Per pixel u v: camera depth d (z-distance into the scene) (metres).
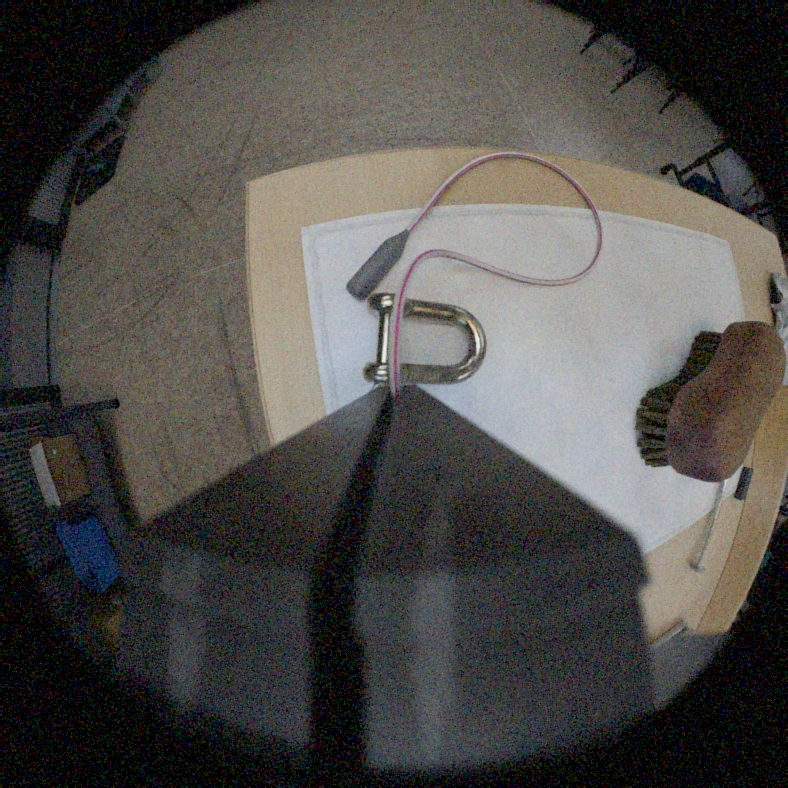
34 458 0.547
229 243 0.867
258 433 0.919
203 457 0.920
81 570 0.637
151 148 0.799
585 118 0.847
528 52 0.803
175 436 0.911
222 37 0.723
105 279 0.848
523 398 0.160
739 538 0.184
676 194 0.152
